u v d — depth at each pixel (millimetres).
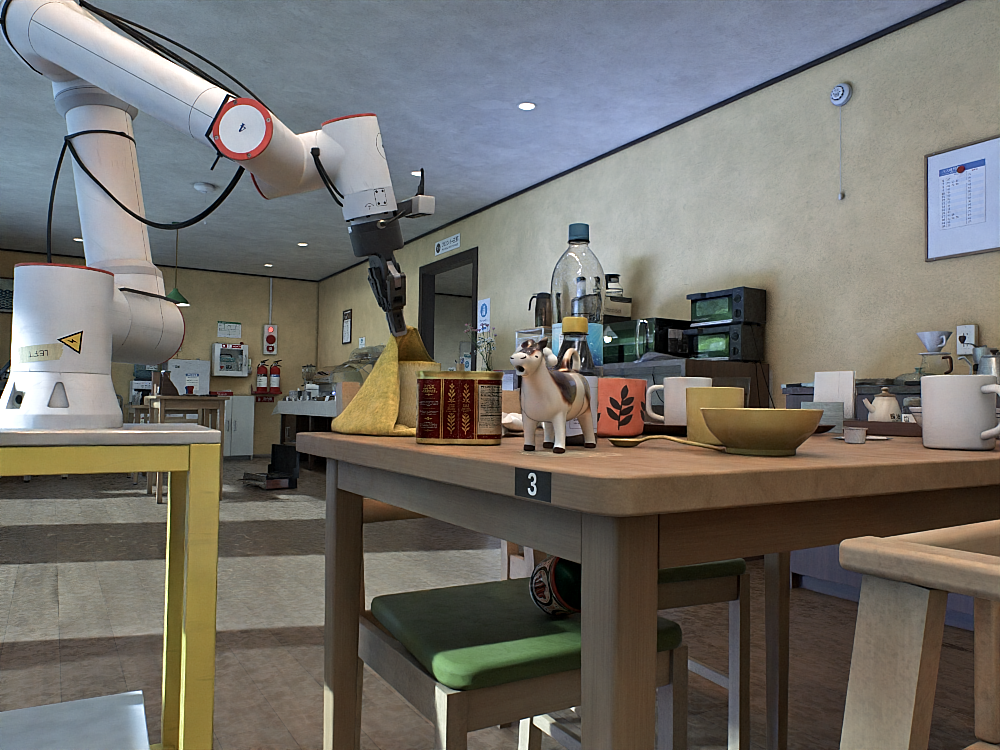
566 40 3508
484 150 5039
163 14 3325
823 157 3631
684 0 3149
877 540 459
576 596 1143
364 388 1102
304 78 3961
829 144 3605
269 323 10160
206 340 9742
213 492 933
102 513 4969
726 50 3583
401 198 6247
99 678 2030
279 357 10234
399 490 880
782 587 1579
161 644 2320
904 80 3293
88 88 1106
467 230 6766
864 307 3423
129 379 9258
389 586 3099
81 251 8686
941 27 3161
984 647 544
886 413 1379
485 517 705
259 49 3642
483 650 957
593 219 5177
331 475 1085
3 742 956
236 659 2195
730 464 602
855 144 3487
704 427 892
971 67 3051
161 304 1138
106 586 3030
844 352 3503
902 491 660
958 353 3033
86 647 2282
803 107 3737
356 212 1052
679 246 4453
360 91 4115
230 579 3180
